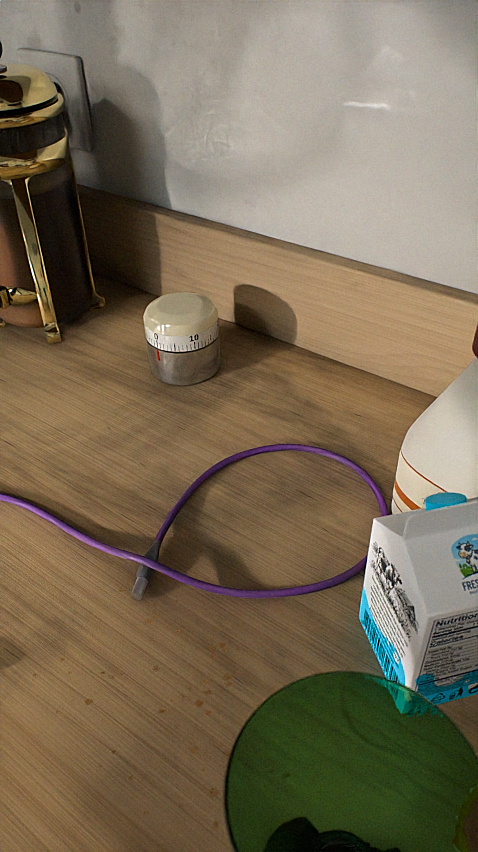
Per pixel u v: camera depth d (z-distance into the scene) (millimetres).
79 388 567
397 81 449
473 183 454
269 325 614
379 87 459
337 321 564
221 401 547
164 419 531
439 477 381
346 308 551
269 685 353
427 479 388
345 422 522
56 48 620
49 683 357
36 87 514
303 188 537
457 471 371
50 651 372
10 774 320
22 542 435
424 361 532
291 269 565
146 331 550
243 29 497
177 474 481
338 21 452
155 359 557
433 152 460
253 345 612
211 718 340
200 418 531
